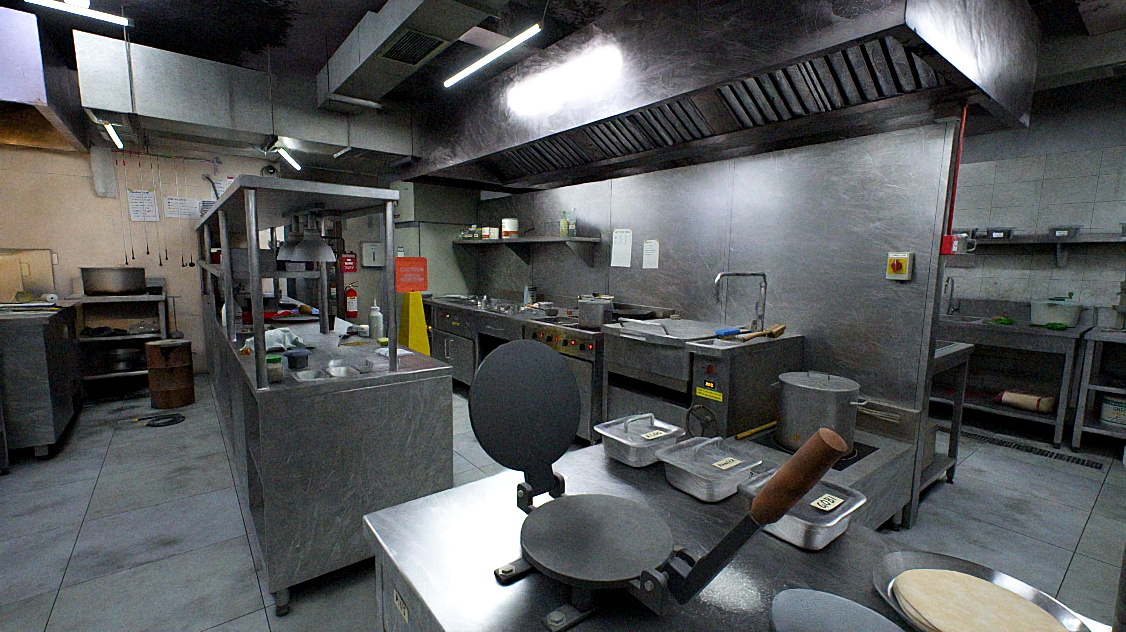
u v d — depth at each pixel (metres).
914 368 2.369
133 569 2.034
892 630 0.570
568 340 3.249
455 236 5.549
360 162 5.416
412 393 1.954
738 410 2.424
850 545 0.808
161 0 3.166
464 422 3.850
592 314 3.172
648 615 0.641
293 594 1.893
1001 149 4.181
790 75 2.450
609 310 3.138
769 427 2.519
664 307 3.564
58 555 2.124
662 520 0.766
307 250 2.070
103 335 4.428
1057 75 3.112
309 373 1.919
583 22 3.313
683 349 2.495
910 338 2.374
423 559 0.748
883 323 2.460
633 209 3.744
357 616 1.782
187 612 1.796
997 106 2.355
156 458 3.107
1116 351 3.751
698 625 0.625
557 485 0.855
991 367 4.318
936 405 4.564
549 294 4.638
